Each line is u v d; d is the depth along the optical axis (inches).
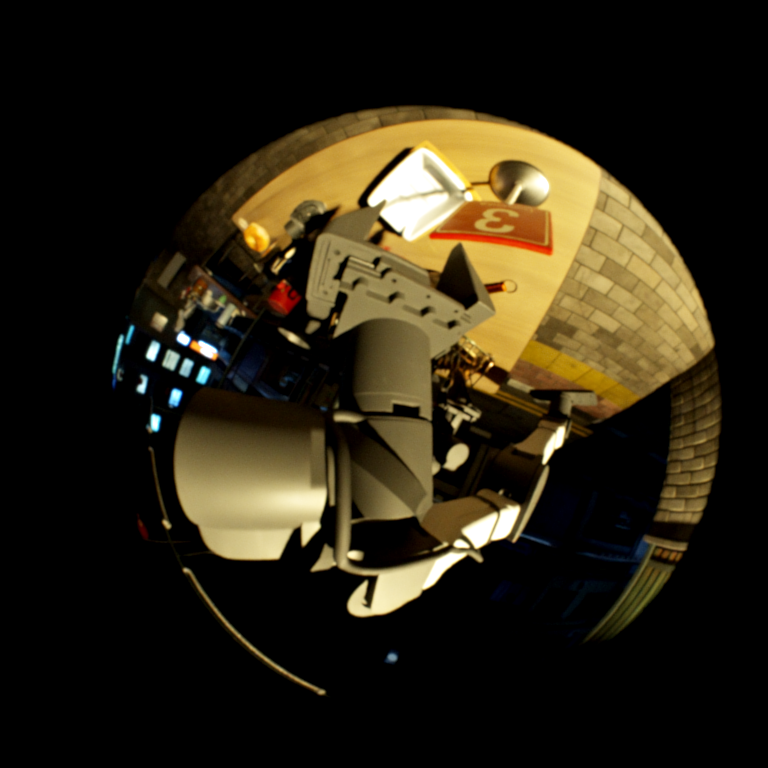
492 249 8.12
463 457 16.36
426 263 11.16
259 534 1.99
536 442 12.11
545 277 8.01
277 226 9.90
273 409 2.26
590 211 3.08
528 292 9.65
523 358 58.20
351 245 2.57
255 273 68.85
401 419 3.40
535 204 4.38
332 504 2.57
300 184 5.71
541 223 2.43
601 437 74.12
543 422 15.77
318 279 3.31
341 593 2.79
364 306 3.42
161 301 60.04
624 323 24.47
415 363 3.83
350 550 2.83
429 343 4.60
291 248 10.93
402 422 3.38
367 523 2.87
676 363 17.89
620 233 10.34
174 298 76.19
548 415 17.65
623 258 13.87
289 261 11.52
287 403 2.62
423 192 5.53
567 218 4.22
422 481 3.42
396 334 3.75
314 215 7.69
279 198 6.70
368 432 3.22
